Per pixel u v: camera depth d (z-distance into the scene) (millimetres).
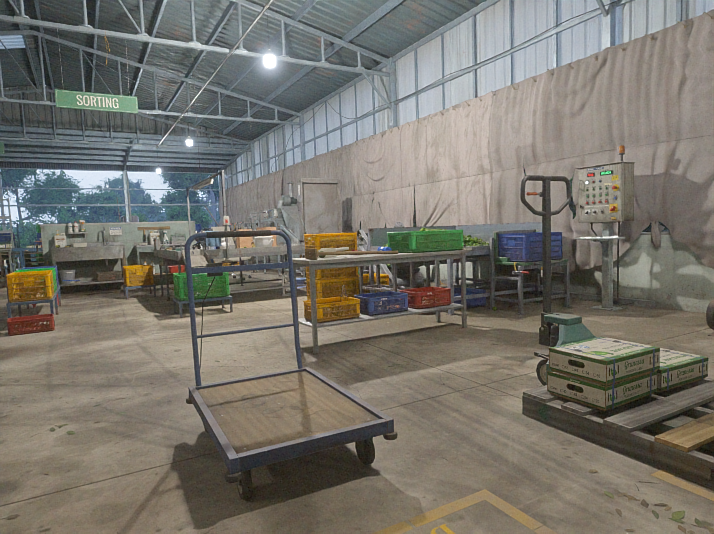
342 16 8269
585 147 5800
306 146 13207
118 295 8403
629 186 5014
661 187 5011
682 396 2282
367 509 1659
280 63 10474
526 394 2415
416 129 8671
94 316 6154
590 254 5858
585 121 5751
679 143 4901
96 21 9389
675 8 4992
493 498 1696
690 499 1646
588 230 5802
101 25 9833
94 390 3099
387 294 4587
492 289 5513
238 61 10652
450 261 5256
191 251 6392
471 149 7459
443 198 8098
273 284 9268
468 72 7612
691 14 4869
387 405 2637
